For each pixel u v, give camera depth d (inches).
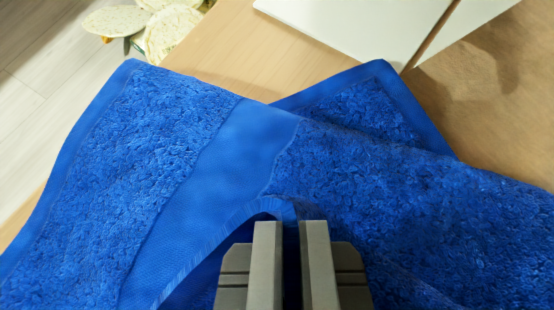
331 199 6.85
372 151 7.25
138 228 6.86
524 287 6.02
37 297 7.20
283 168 7.15
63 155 7.88
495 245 6.38
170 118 7.74
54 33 57.14
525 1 9.13
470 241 6.44
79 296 7.04
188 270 5.28
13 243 7.68
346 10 9.44
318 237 4.15
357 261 4.08
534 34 8.78
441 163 7.12
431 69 8.59
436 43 8.92
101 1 58.95
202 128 7.57
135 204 7.07
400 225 6.62
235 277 3.95
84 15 58.10
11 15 58.92
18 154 50.00
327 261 3.84
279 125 7.53
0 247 7.83
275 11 9.56
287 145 7.34
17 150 50.22
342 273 3.97
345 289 3.77
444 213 6.65
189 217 6.74
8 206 47.41
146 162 7.34
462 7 9.25
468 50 8.71
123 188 7.30
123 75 8.38
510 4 9.20
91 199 7.50
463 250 6.40
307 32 9.29
